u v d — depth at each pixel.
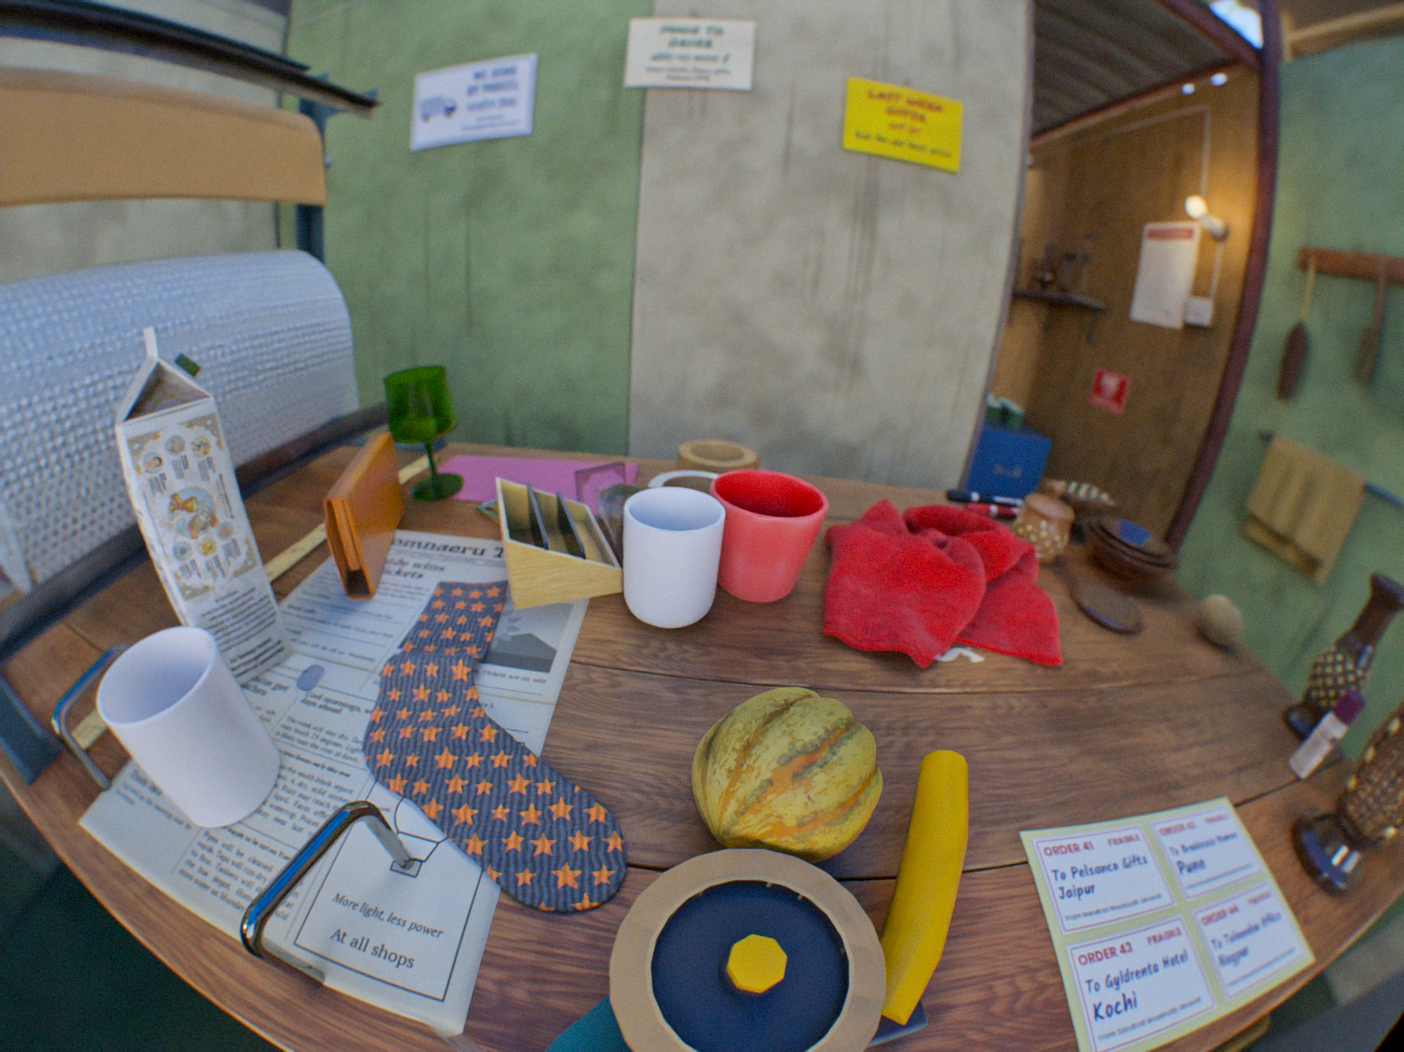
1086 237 1.528
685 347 1.175
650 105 0.919
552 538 0.500
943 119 0.848
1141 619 0.399
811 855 0.182
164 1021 0.263
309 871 0.126
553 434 1.308
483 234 1.082
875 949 0.133
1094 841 0.198
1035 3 0.946
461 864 0.197
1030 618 0.393
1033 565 0.454
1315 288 0.594
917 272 1.031
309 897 0.156
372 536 0.396
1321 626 0.600
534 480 0.648
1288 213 0.621
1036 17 0.998
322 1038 0.097
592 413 1.272
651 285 1.115
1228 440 0.997
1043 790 0.243
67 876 0.363
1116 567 0.478
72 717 0.176
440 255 1.111
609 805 0.244
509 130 0.953
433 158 0.993
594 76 0.891
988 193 0.916
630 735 0.293
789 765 0.189
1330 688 0.190
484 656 0.337
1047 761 0.264
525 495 0.498
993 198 0.919
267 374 0.441
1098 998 0.114
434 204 1.049
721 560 0.432
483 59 0.871
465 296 1.157
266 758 0.204
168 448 0.195
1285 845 0.139
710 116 0.922
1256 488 0.835
